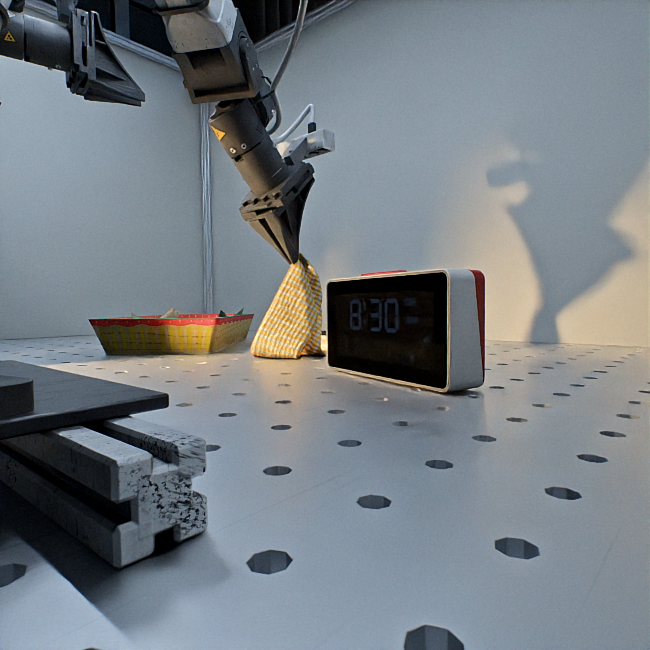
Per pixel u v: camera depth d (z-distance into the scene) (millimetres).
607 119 749
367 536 143
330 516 157
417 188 974
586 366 518
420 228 973
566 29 782
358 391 383
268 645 98
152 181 1308
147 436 149
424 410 312
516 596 113
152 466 133
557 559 130
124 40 1222
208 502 169
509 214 854
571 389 382
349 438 249
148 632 102
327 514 159
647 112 714
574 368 503
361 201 1068
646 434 250
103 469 127
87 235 1178
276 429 278
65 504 145
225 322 725
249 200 615
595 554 132
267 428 270
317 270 1163
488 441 251
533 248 829
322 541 141
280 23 1661
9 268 1051
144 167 1289
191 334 681
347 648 97
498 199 866
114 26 1483
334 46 1102
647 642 98
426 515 157
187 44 481
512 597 113
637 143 724
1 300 1040
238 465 208
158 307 1329
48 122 1105
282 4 1653
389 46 1005
